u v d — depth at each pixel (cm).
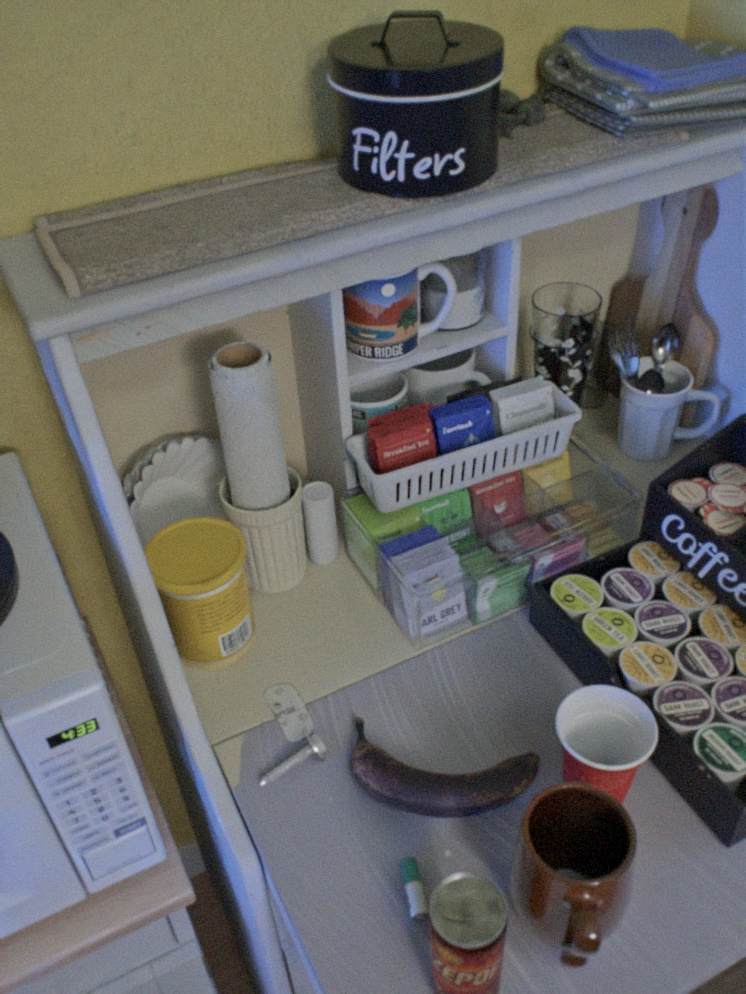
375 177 85.1
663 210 112.0
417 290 95.4
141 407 101.6
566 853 77.3
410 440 98.0
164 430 104.6
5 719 69.9
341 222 83.1
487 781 81.5
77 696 71.5
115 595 117.5
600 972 72.2
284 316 103.4
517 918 75.6
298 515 99.3
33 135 82.9
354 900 77.3
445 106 80.3
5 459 93.9
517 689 92.7
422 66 78.4
